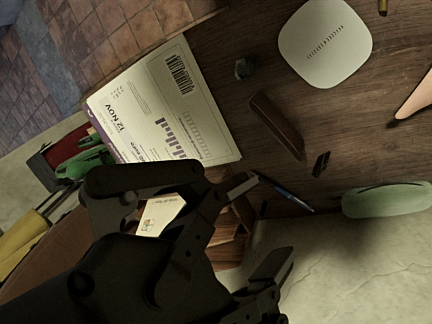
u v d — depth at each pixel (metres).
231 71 0.278
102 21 0.977
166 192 0.112
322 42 0.229
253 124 0.319
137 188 0.081
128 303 0.061
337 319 0.242
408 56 0.218
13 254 0.472
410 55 0.216
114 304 0.057
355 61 0.233
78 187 1.241
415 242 0.285
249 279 0.135
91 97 0.345
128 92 0.321
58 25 1.015
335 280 0.289
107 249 0.064
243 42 0.252
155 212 0.396
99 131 0.391
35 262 0.268
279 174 0.365
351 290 0.268
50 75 1.269
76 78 1.245
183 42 0.260
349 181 0.344
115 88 0.321
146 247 0.075
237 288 0.331
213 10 0.888
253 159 0.357
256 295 0.107
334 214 0.394
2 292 0.214
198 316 0.079
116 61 1.123
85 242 0.353
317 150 0.323
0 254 0.460
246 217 0.396
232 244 0.386
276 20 0.229
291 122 0.305
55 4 0.926
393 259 0.279
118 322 0.055
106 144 0.414
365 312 0.236
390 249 0.294
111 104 0.344
